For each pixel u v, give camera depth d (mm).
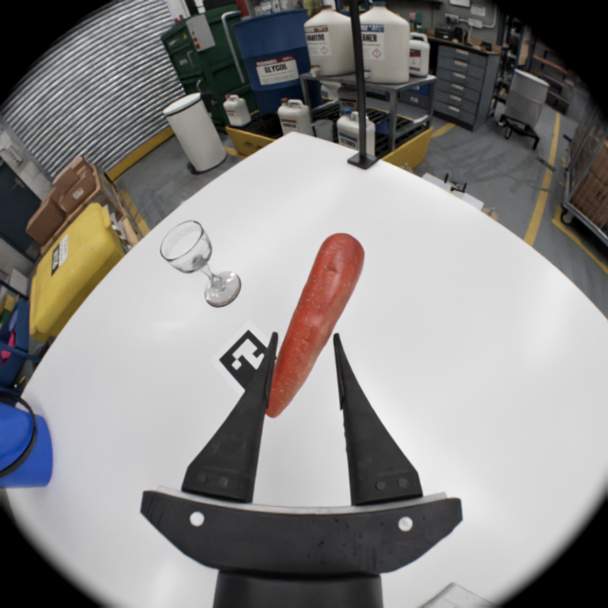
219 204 574
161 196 1974
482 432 269
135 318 466
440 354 333
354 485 90
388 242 436
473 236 411
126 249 872
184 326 433
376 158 542
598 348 251
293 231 485
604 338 253
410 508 69
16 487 214
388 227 451
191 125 1558
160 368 403
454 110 1685
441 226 433
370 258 427
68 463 334
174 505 68
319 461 300
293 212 511
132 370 412
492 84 1352
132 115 2156
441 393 309
